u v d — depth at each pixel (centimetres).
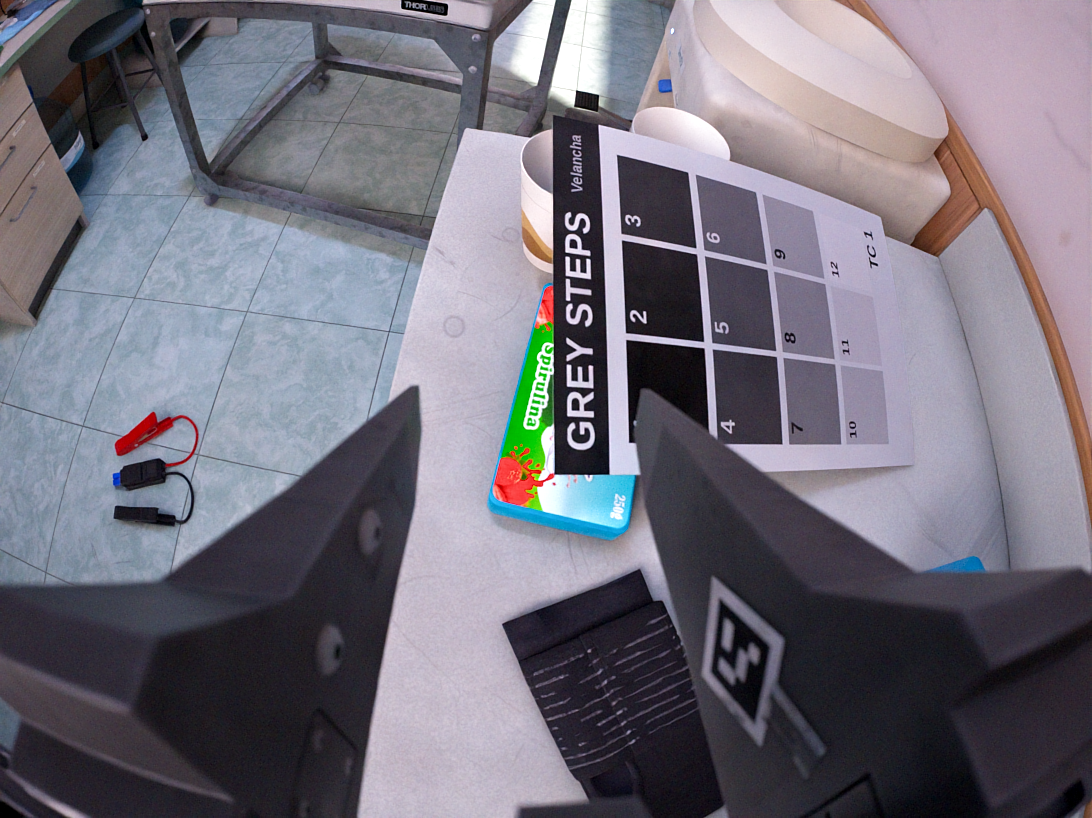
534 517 29.8
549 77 157.3
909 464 37.5
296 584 5.0
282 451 117.1
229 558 5.2
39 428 102.4
